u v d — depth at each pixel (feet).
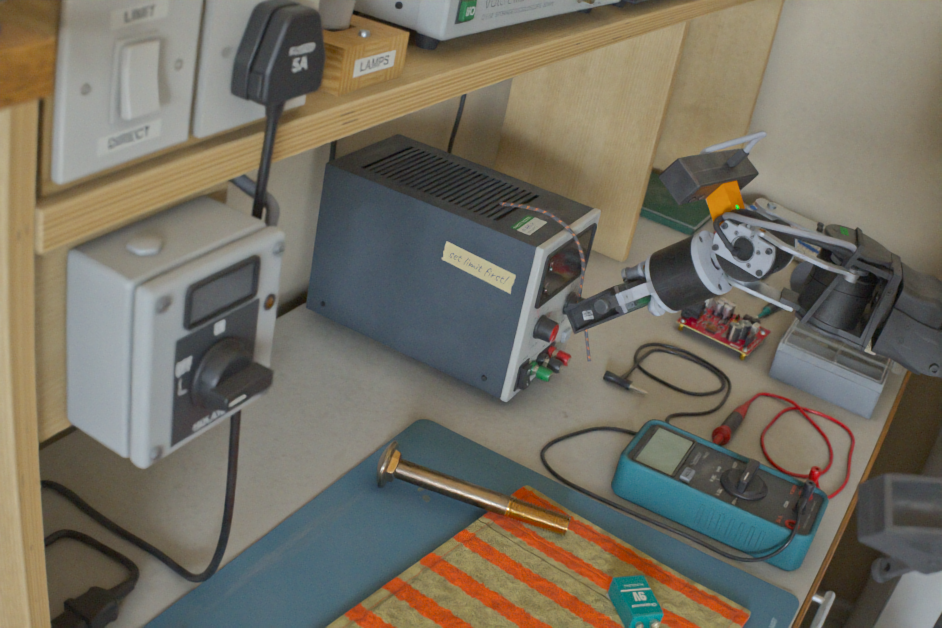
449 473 3.141
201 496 2.853
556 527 2.927
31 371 1.651
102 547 2.579
